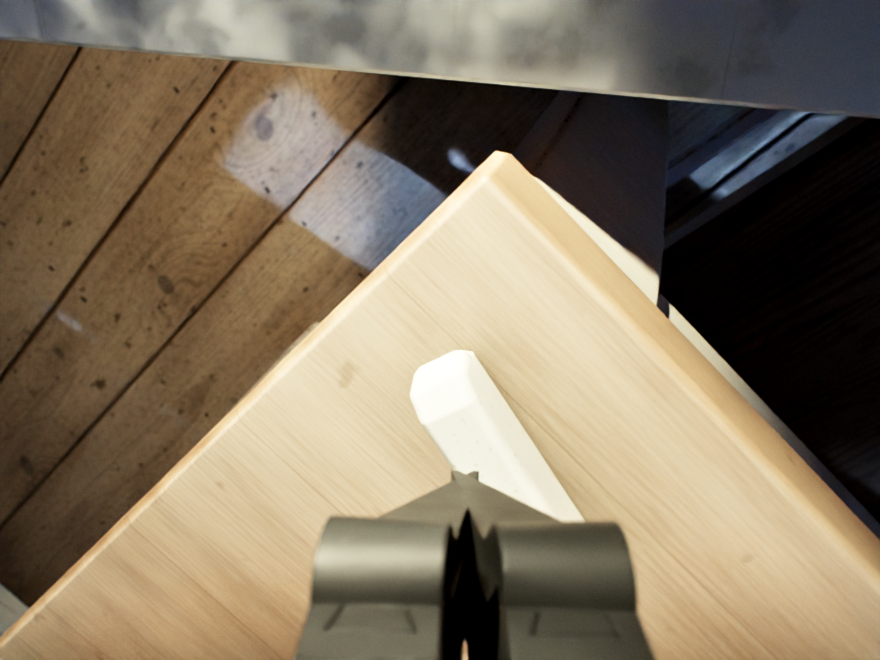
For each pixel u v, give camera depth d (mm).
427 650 105
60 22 300
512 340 241
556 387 244
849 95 238
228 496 306
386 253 1094
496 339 242
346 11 268
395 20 265
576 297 228
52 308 1327
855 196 470
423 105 985
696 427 236
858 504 358
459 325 243
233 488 304
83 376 1368
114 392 1365
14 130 1175
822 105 241
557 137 353
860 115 240
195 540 324
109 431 1411
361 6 266
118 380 1349
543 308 233
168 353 1289
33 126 1168
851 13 228
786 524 243
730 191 930
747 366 537
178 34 289
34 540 1620
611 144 410
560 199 303
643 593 271
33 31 305
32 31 305
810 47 235
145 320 1271
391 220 1069
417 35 265
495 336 242
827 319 507
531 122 958
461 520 147
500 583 117
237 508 308
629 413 241
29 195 1222
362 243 1097
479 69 265
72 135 1150
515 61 260
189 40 289
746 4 234
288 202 1102
